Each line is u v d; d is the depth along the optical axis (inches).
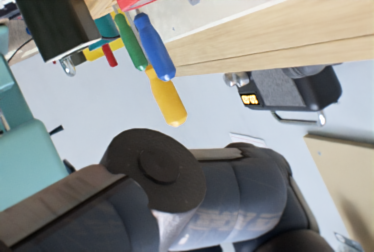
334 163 34.17
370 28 13.57
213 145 61.44
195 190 2.76
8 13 23.16
